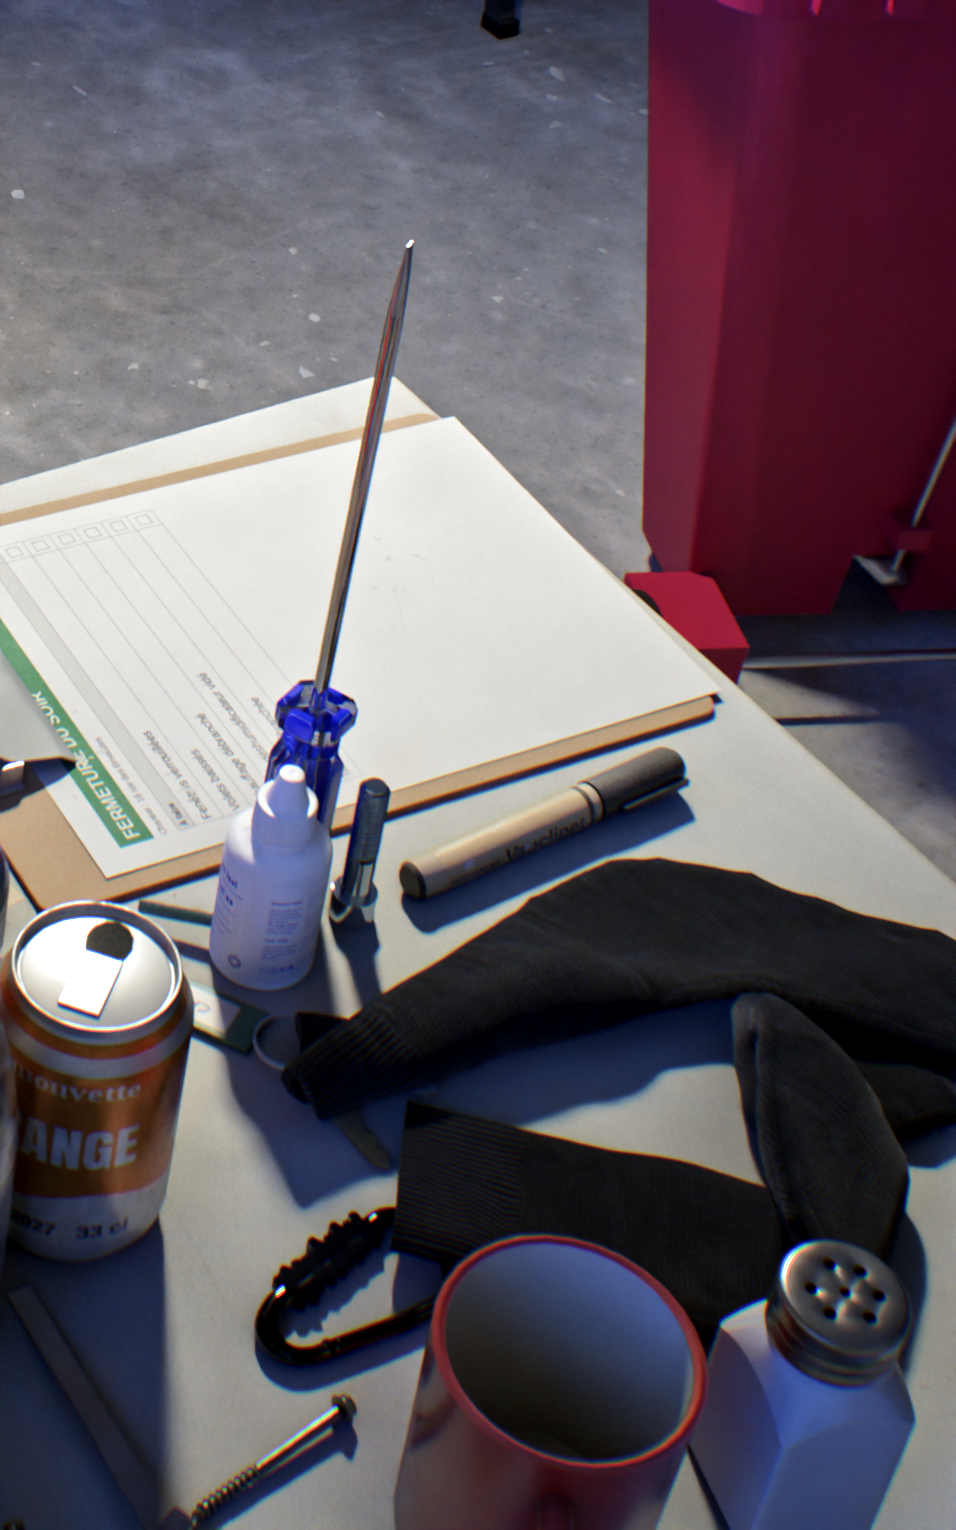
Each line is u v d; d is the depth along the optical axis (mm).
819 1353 819
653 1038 1034
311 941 1033
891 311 2135
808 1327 819
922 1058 1023
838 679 2357
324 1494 867
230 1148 975
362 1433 886
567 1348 863
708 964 1049
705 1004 1050
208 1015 1022
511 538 1274
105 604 1211
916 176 2045
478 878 1096
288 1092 979
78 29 3213
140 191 2925
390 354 947
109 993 883
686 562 2318
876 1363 821
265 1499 864
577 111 3148
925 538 2281
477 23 3308
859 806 1149
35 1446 872
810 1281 832
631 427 2640
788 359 2155
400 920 1073
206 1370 900
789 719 2309
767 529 2285
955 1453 898
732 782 1154
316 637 1205
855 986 1038
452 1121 983
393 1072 982
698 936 1066
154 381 2639
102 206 2894
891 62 1969
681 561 2332
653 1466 784
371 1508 864
